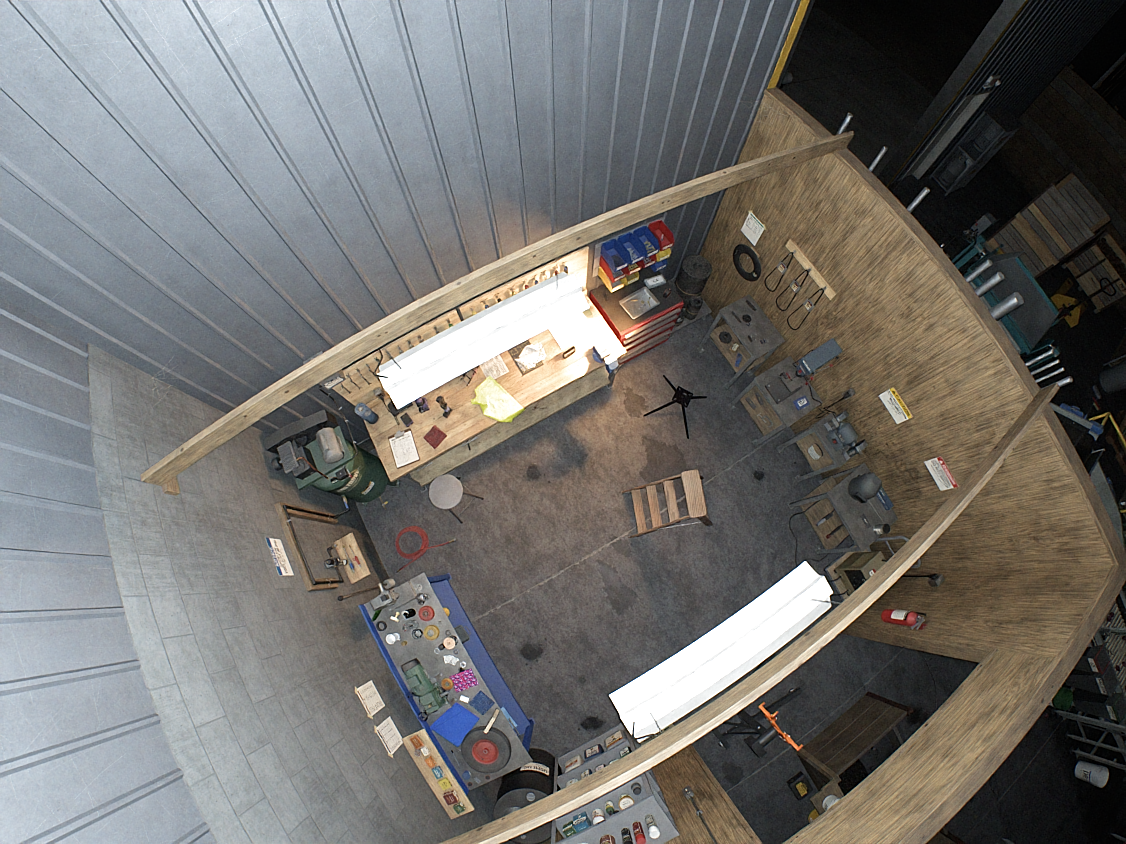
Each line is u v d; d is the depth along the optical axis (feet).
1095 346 17.405
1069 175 14.433
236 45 3.536
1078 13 9.922
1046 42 11.361
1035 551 7.520
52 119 2.778
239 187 5.174
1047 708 12.098
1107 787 10.526
